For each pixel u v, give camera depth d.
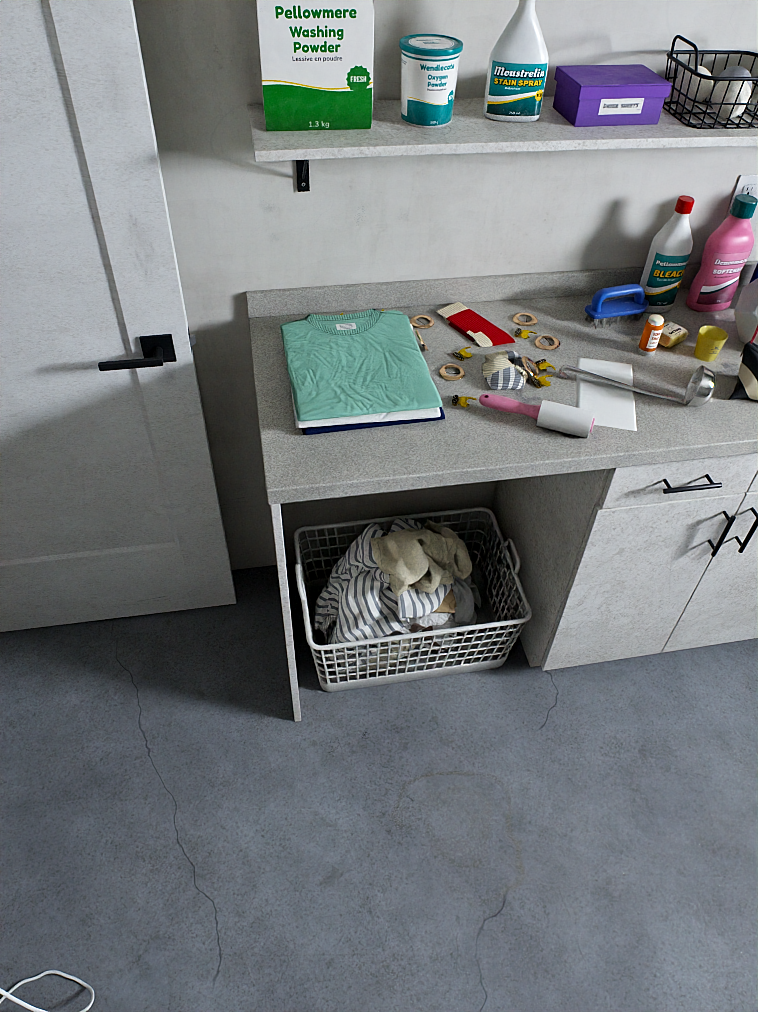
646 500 1.571
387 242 1.642
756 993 1.561
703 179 1.665
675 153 1.609
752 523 1.701
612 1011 1.534
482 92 1.450
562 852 1.762
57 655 2.097
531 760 1.922
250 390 1.860
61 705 1.989
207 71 1.338
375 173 1.528
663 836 1.793
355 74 1.241
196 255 1.584
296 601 2.255
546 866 1.738
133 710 1.986
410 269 1.700
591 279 1.781
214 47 1.312
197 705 2.003
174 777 1.862
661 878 1.725
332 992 1.546
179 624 2.184
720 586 1.872
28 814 1.783
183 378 1.632
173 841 1.752
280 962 1.582
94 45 1.157
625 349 1.652
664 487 1.551
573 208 1.662
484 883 1.708
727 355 1.649
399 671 2.092
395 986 1.557
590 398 1.522
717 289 1.727
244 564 2.325
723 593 1.899
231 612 2.220
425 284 1.712
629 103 1.342
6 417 1.629
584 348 1.649
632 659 2.146
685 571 1.793
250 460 2.024
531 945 1.619
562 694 2.060
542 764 1.915
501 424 1.455
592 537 1.628
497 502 2.253
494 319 1.720
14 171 1.275
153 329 1.534
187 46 1.303
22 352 1.525
